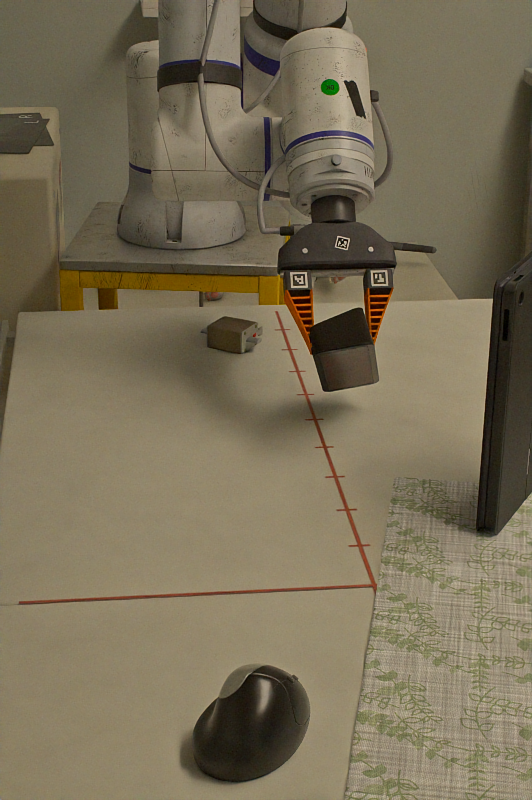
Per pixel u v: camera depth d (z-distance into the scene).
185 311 1.938
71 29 3.206
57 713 1.094
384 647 1.178
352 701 1.111
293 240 1.555
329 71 1.584
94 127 3.297
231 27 1.703
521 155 3.434
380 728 1.076
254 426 1.590
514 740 1.064
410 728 1.077
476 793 1.007
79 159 3.321
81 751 1.051
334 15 2.013
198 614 1.227
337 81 1.582
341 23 2.036
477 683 1.132
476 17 3.295
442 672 1.145
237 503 1.418
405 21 3.281
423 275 3.222
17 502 1.416
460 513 1.398
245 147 1.687
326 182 1.550
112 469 1.486
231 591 1.262
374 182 1.687
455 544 1.340
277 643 1.186
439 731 1.073
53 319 1.904
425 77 3.336
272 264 2.095
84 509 1.403
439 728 1.077
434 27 3.293
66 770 1.030
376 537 1.356
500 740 1.064
